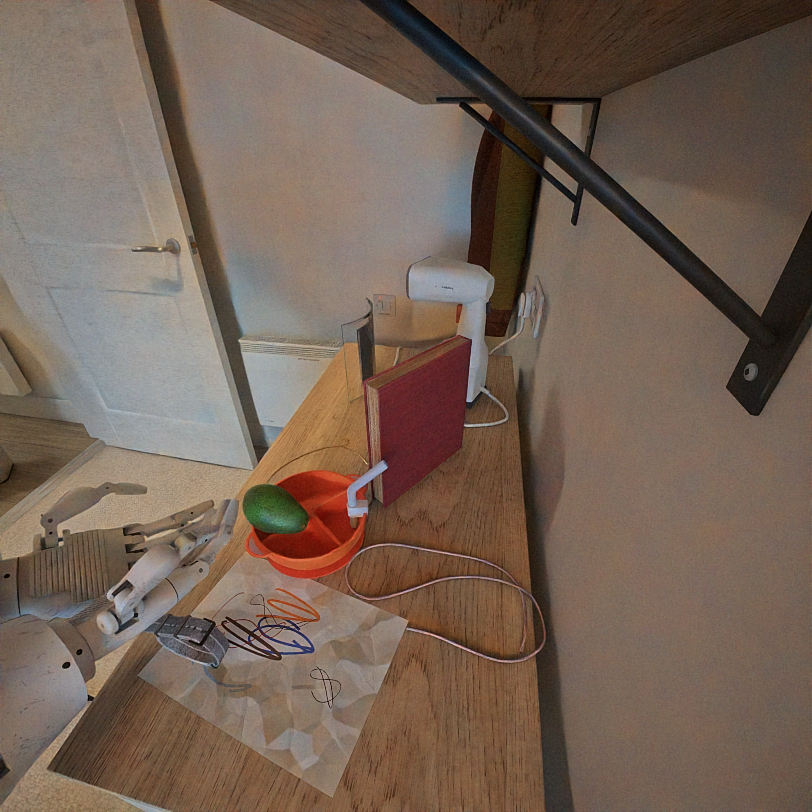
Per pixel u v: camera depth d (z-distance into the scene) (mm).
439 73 314
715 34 180
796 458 144
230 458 1848
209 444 1825
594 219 451
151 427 1848
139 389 1725
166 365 1611
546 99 468
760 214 174
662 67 265
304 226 1389
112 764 336
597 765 285
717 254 206
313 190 1317
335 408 807
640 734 231
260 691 389
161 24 1121
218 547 376
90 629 278
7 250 1454
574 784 325
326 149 1241
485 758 345
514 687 393
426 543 538
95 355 1667
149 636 432
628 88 366
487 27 184
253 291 1564
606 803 262
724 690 166
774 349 155
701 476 203
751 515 164
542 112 851
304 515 486
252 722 367
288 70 1139
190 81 1194
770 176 169
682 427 226
